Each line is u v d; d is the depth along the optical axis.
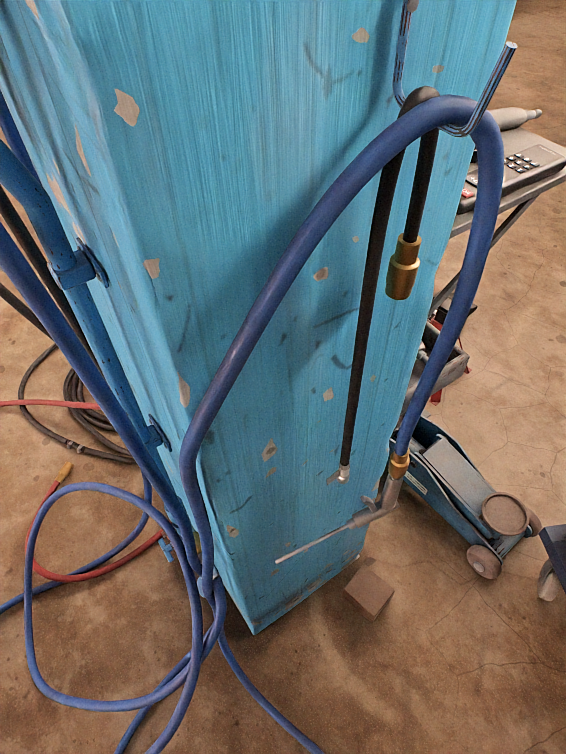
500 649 1.052
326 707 0.991
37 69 0.286
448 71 0.341
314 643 1.062
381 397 0.637
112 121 0.240
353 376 0.489
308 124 0.303
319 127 0.310
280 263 0.332
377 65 0.305
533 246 1.903
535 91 2.764
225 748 0.952
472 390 1.478
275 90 0.275
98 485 0.931
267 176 0.309
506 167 0.544
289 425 0.539
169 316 0.339
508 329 1.632
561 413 1.423
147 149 0.256
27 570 1.083
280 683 1.017
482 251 0.361
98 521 1.236
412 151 0.373
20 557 1.182
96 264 0.429
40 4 0.220
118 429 0.466
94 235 0.388
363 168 0.299
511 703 0.992
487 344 1.591
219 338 0.381
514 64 3.003
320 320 0.446
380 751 0.946
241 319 0.382
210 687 1.014
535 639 1.063
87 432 1.399
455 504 1.160
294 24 0.257
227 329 0.380
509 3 0.332
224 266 0.337
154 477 0.542
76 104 0.249
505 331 1.626
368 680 1.019
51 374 1.532
